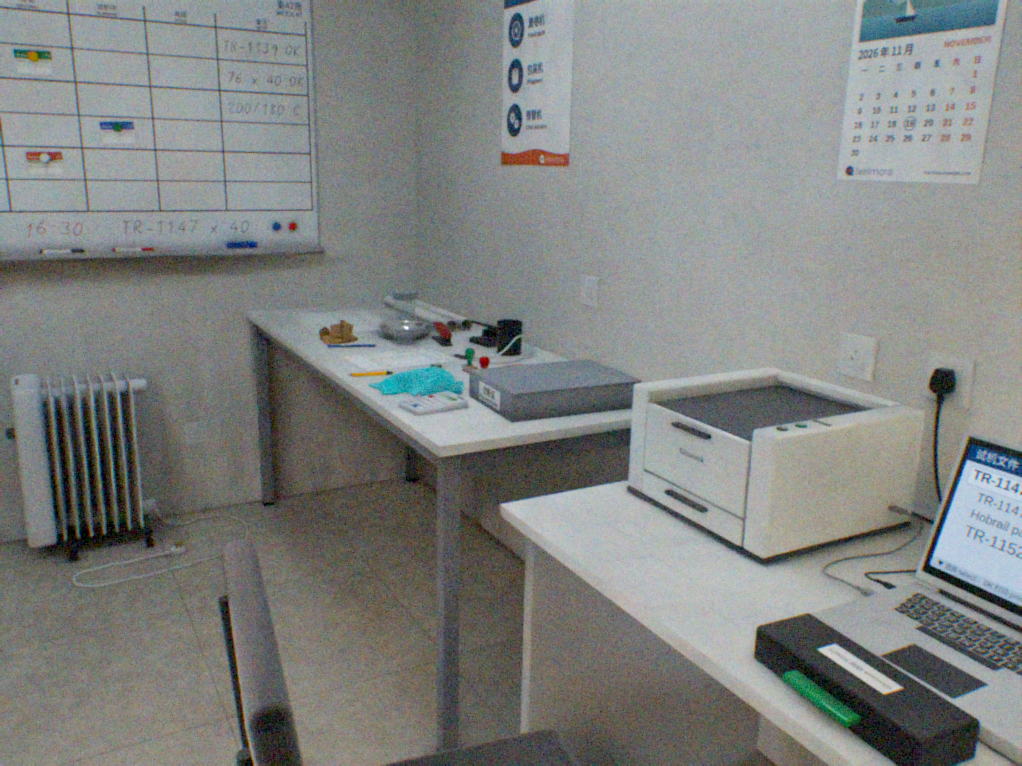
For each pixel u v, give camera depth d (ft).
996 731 3.162
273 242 11.017
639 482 5.437
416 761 4.478
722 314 6.824
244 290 11.039
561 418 6.764
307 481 12.013
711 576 4.449
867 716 3.174
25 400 9.292
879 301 5.559
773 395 5.507
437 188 11.219
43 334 10.078
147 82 9.958
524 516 5.143
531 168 9.129
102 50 9.682
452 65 10.498
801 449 4.509
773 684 3.542
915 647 3.689
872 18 5.401
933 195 5.165
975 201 4.945
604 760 6.056
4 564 9.815
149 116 10.043
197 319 10.846
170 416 10.951
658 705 6.192
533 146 9.035
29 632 8.451
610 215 7.989
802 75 5.920
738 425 4.861
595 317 8.363
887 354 5.545
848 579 4.452
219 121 10.406
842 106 5.662
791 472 4.511
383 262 11.834
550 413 6.754
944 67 5.022
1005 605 3.897
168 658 8.052
